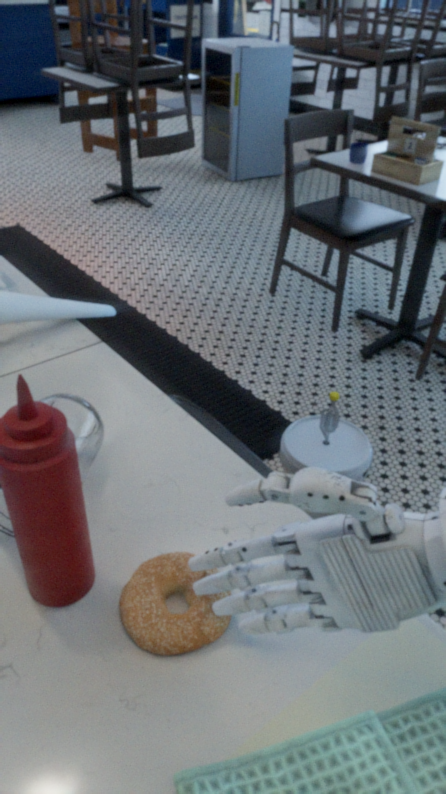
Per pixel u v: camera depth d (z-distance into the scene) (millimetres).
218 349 2539
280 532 404
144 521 560
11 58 5817
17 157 4748
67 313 825
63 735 406
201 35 6977
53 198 4000
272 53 3991
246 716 419
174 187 4257
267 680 441
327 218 2546
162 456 632
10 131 5403
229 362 2461
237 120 4131
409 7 4790
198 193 4166
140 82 3288
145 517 564
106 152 4936
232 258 3298
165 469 616
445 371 2452
